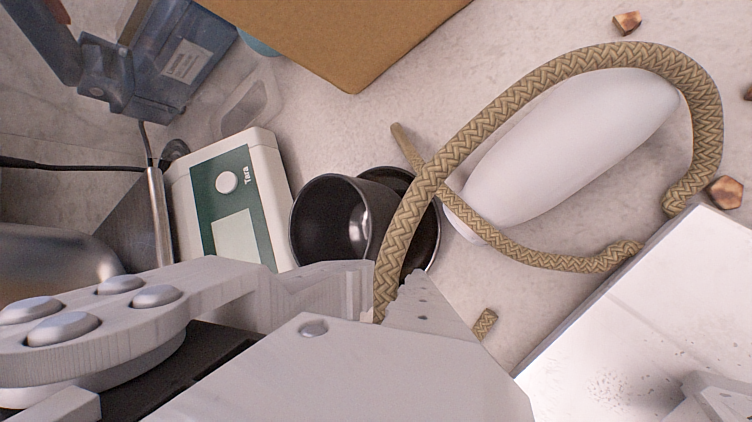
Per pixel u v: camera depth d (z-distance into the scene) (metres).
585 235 0.159
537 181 0.136
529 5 0.181
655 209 0.144
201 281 0.051
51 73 0.448
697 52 0.140
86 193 0.418
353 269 0.096
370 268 0.104
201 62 0.358
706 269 0.123
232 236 0.249
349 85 0.233
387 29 0.198
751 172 0.128
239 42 0.359
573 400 0.145
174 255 0.271
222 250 0.248
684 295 0.126
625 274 0.137
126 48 0.380
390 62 0.226
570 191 0.139
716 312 0.121
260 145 0.268
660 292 0.130
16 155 0.379
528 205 0.143
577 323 0.146
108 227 0.315
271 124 0.315
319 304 0.081
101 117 0.476
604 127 0.121
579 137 0.125
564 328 0.149
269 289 0.061
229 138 0.274
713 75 0.136
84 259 0.223
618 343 0.137
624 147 0.125
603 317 0.140
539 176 0.135
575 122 0.125
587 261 0.147
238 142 0.271
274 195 0.254
